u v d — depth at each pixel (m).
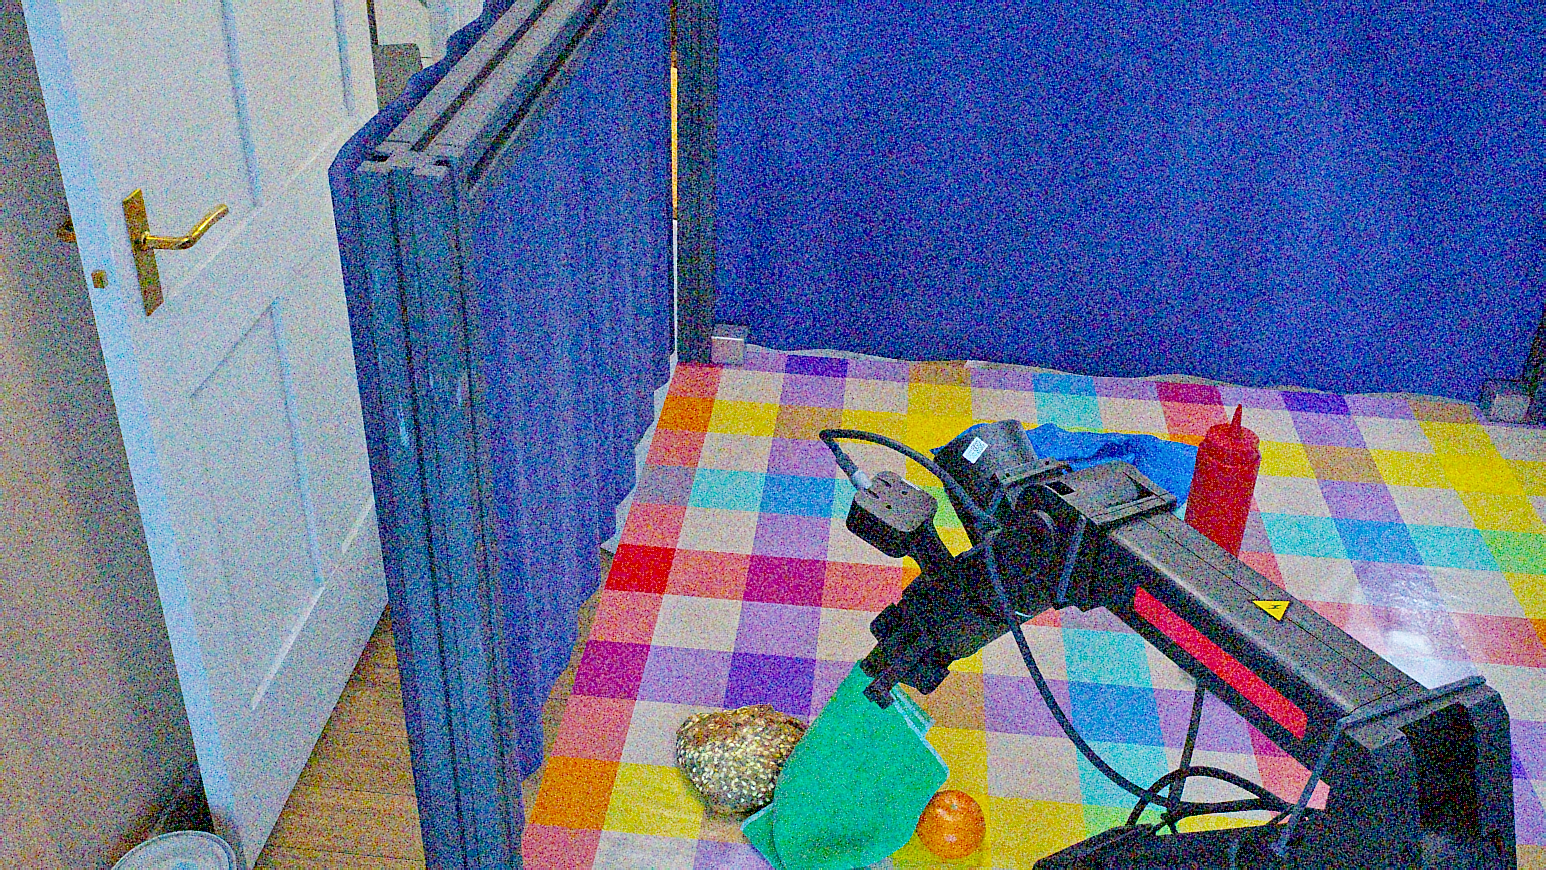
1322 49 1.529
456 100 0.732
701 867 1.072
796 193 1.669
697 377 1.708
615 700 1.225
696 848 1.088
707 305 1.696
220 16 1.928
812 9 1.562
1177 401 1.698
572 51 0.883
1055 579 0.836
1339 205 1.622
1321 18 1.514
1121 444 1.573
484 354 0.935
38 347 1.772
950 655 0.953
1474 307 1.668
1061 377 1.739
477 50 0.795
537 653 1.182
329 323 2.400
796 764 1.063
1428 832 0.671
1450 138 1.572
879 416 1.645
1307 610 0.730
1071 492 0.822
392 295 0.667
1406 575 1.417
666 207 1.649
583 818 1.110
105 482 1.952
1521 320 1.664
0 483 1.717
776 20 1.571
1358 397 1.722
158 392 1.802
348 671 2.574
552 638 1.217
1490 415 1.680
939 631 0.940
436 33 3.631
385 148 0.663
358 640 2.615
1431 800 0.693
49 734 1.865
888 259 1.701
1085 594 0.813
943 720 1.217
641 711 1.214
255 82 2.019
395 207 0.653
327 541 2.425
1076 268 1.682
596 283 1.269
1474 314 1.672
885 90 1.601
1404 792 0.638
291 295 2.199
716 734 1.142
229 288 1.983
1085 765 1.178
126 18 1.690
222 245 1.962
